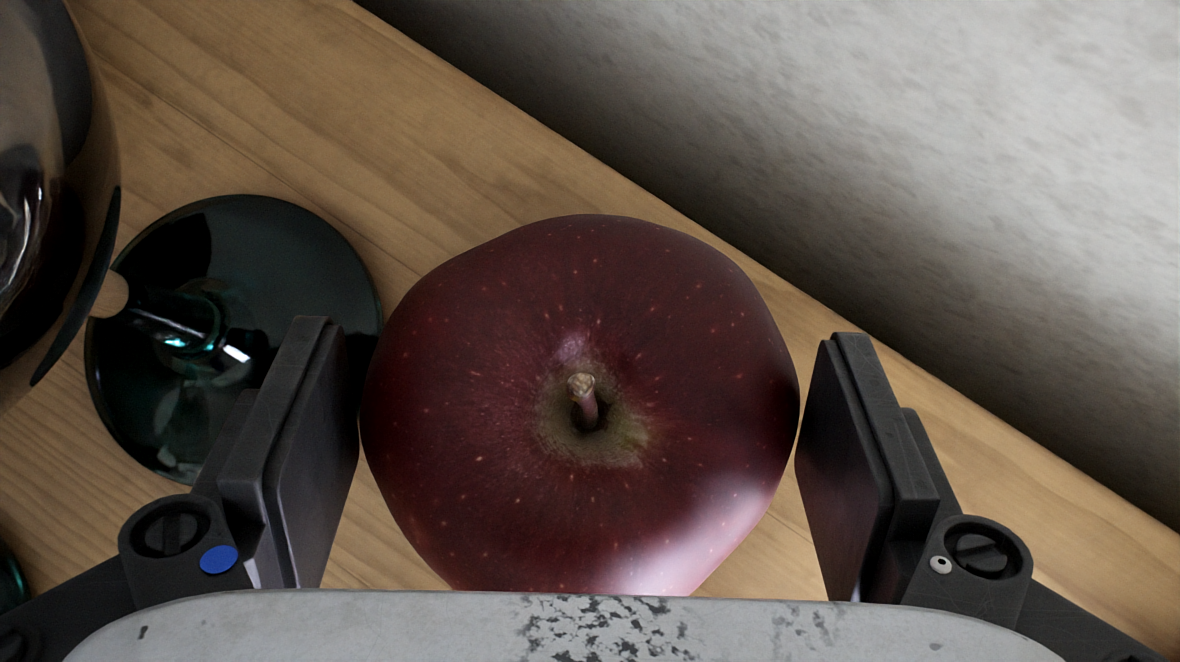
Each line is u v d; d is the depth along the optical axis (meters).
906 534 0.120
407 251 0.235
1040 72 0.191
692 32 0.270
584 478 0.140
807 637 0.084
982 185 0.246
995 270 0.286
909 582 0.115
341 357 0.148
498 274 0.144
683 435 0.142
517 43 0.370
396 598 0.086
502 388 0.139
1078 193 0.222
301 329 0.142
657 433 0.144
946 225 0.280
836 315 0.229
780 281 0.231
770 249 0.404
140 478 0.227
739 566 0.219
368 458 0.153
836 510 0.138
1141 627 0.214
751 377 0.143
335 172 0.239
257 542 0.117
